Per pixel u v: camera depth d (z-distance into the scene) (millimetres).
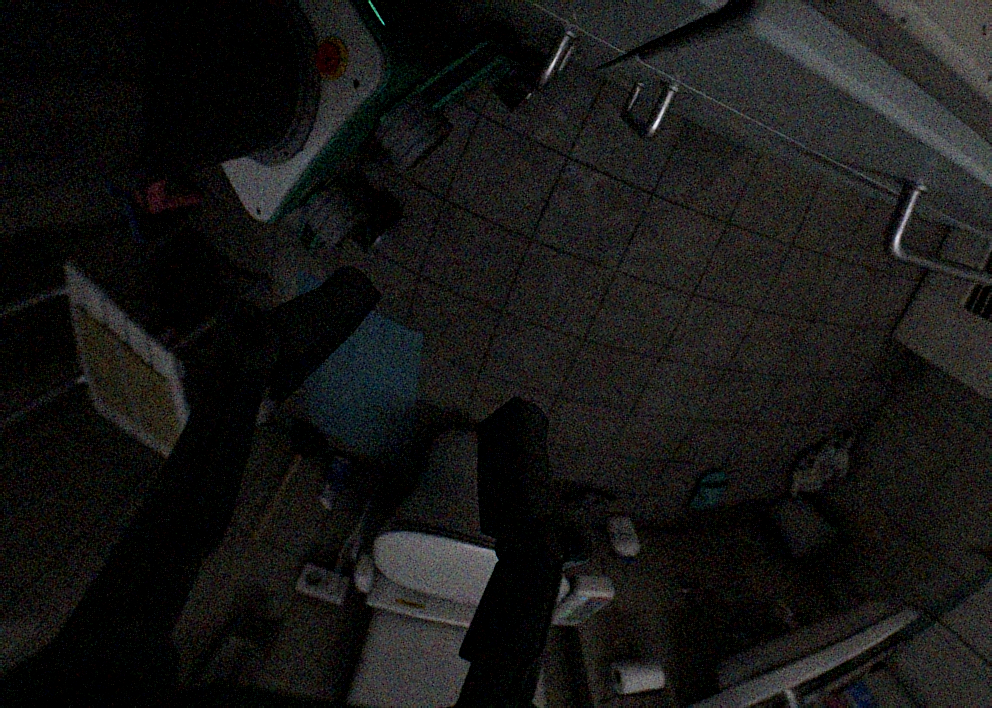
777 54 77
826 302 992
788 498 947
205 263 308
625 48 172
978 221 214
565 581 265
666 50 133
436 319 621
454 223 657
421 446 539
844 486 954
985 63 68
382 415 509
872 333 1067
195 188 330
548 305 722
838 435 1036
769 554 731
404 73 359
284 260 467
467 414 616
